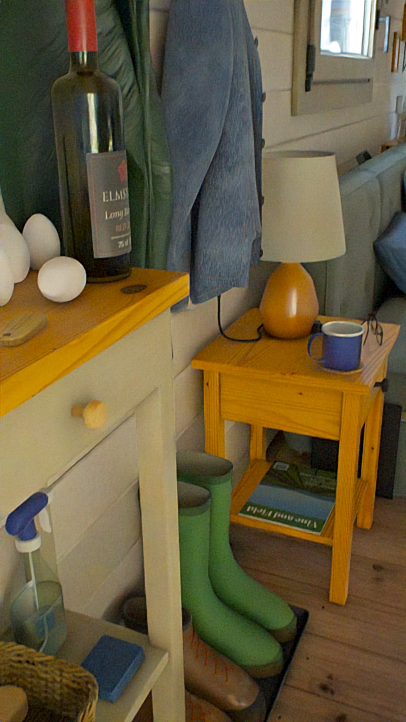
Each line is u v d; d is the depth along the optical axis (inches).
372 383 52.54
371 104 118.27
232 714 48.61
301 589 62.99
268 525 62.71
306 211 54.75
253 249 53.29
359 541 69.34
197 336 61.14
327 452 73.67
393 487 72.00
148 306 28.33
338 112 97.48
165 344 32.18
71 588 46.76
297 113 77.02
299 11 73.05
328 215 55.61
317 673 54.06
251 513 63.87
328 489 67.37
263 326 64.42
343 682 53.21
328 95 88.31
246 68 45.67
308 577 64.49
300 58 75.29
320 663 54.98
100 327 25.05
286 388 55.86
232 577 57.24
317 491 67.08
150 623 38.34
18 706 32.82
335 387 52.81
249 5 61.67
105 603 51.71
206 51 43.39
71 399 25.07
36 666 34.42
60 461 24.96
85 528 47.34
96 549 49.28
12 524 34.42
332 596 61.07
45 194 36.57
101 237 29.11
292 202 54.57
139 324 27.82
